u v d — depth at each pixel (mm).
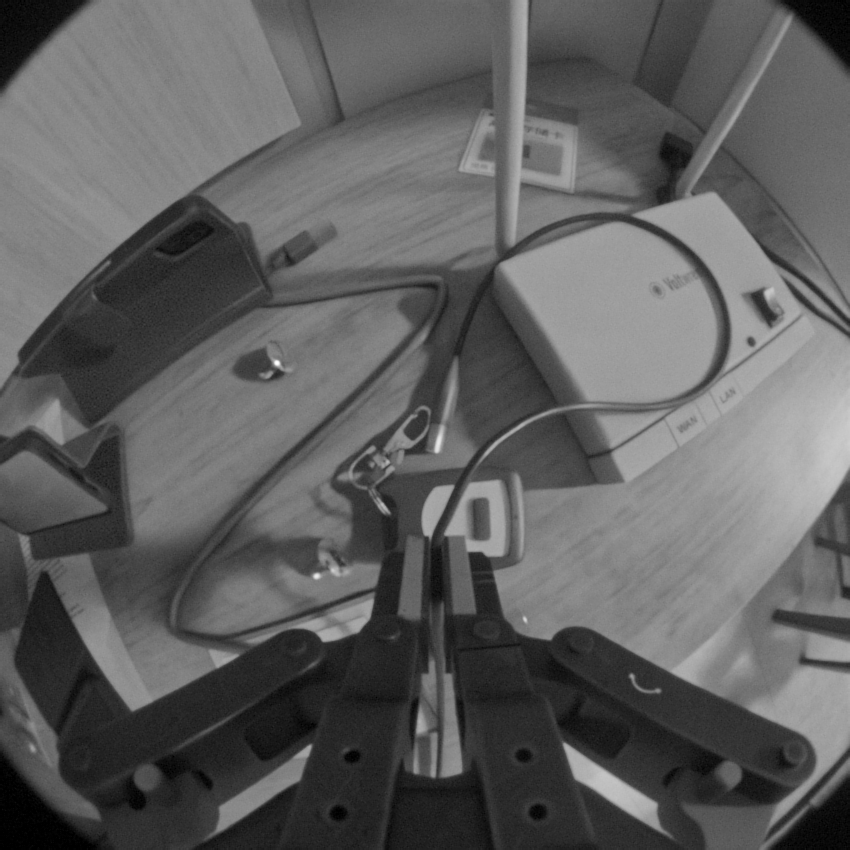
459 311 182
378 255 193
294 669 55
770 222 186
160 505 173
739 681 729
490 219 194
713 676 749
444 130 215
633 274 149
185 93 131
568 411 121
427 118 219
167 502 173
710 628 140
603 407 127
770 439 156
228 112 161
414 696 67
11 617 156
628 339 143
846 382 157
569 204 194
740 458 156
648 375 139
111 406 175
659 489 158
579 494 160
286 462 168
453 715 142
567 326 146
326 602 158
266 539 166
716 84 200
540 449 166
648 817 636
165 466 177
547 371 158
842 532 779
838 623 513
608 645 59
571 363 142
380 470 169
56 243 148
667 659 139
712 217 155
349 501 167
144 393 188
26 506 140
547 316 147
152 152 151
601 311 146
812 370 162
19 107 60
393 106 226
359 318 186
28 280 149
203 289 166
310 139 223
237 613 158
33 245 134
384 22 159
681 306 144
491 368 175
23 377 122
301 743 55
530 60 232
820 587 752
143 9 67
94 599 162
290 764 138
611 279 149
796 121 152
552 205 194
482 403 172
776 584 785
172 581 163
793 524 145
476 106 220
